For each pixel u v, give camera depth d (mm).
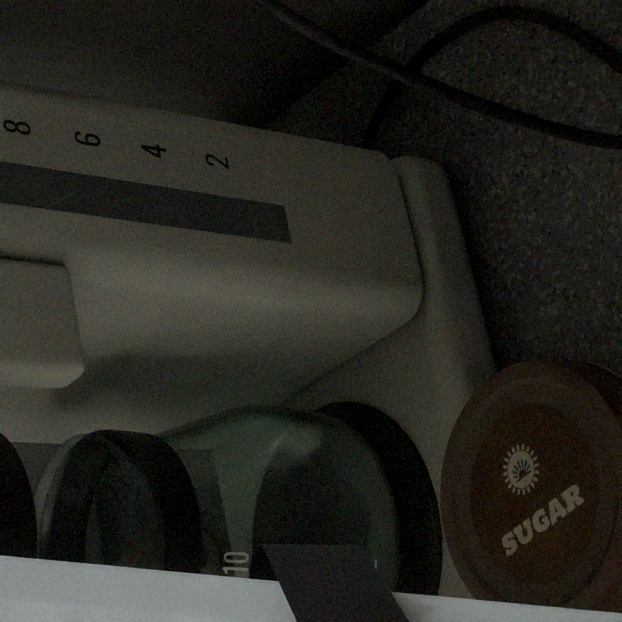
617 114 712
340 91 861
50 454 978
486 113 602
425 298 740
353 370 772
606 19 721
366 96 844
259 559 95
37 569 88
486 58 778
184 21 849
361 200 731
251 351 733
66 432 782
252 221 685
